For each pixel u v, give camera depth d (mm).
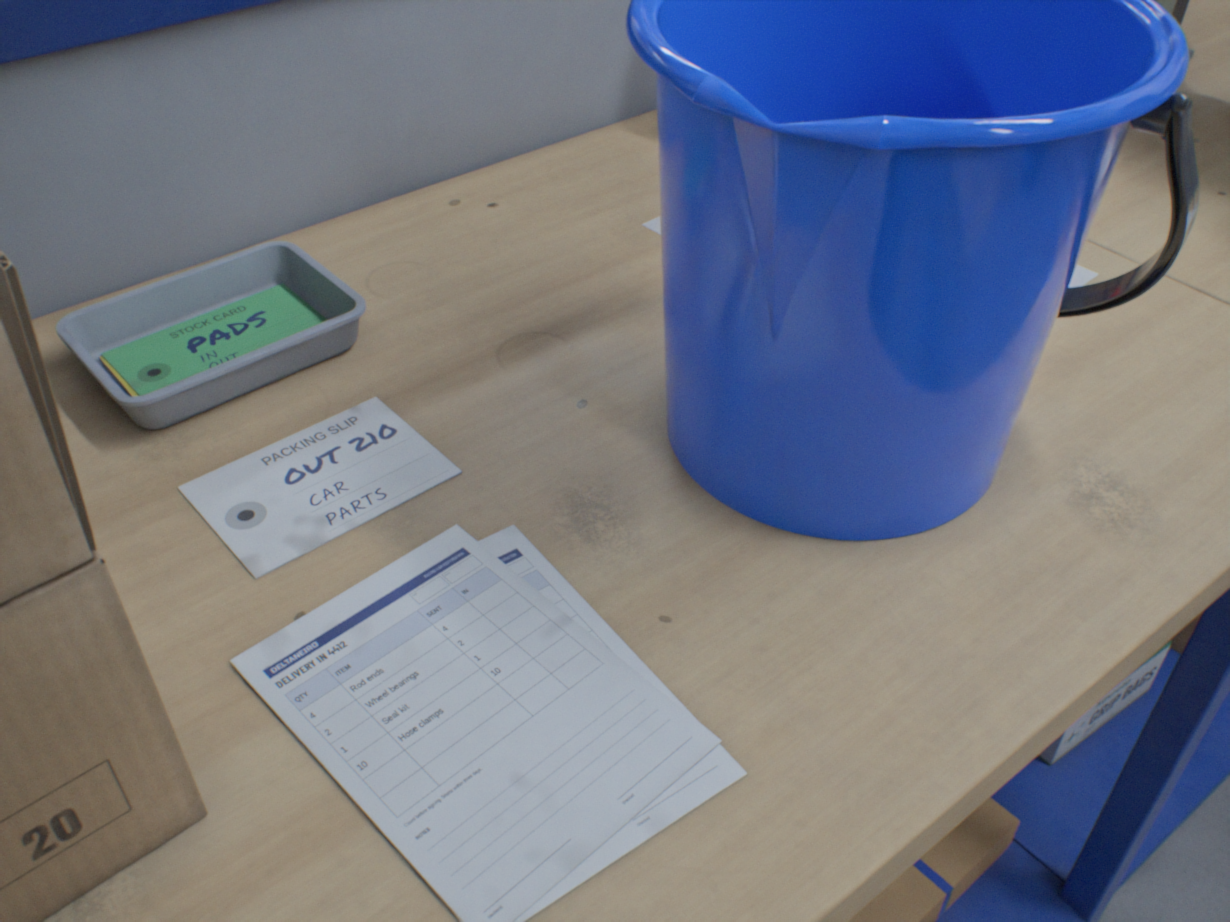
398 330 827
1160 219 958
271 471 706
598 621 615
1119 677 620
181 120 834
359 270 889
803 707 575
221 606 624
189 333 809
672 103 561
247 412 753
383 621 613
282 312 831
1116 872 1189
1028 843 1327
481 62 971
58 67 763
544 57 1010
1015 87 671
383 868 507
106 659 439
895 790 539
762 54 692
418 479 702
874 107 722
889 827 524
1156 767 1083
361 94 915
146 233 861
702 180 559
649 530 671
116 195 832
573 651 598
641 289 871
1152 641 625
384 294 863
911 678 589
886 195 508
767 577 643
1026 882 1290
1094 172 533
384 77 920
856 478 629
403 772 541
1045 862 1309
